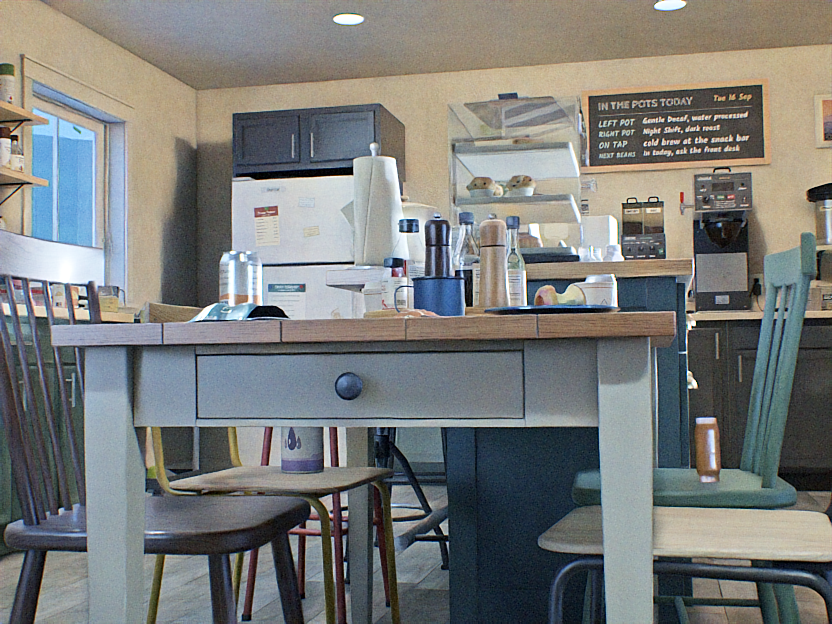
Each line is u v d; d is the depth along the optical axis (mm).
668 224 6268
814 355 5464
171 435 6495
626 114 6329
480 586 2658
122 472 1395
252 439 5938
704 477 2053
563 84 6438
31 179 4743
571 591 2608
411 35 5848
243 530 1546
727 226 5681
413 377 1332
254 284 1688
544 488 2633
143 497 1442
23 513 1605
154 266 6328
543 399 1297
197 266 6914
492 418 1317
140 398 1415
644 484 1248
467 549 2660
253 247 5983
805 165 6112
